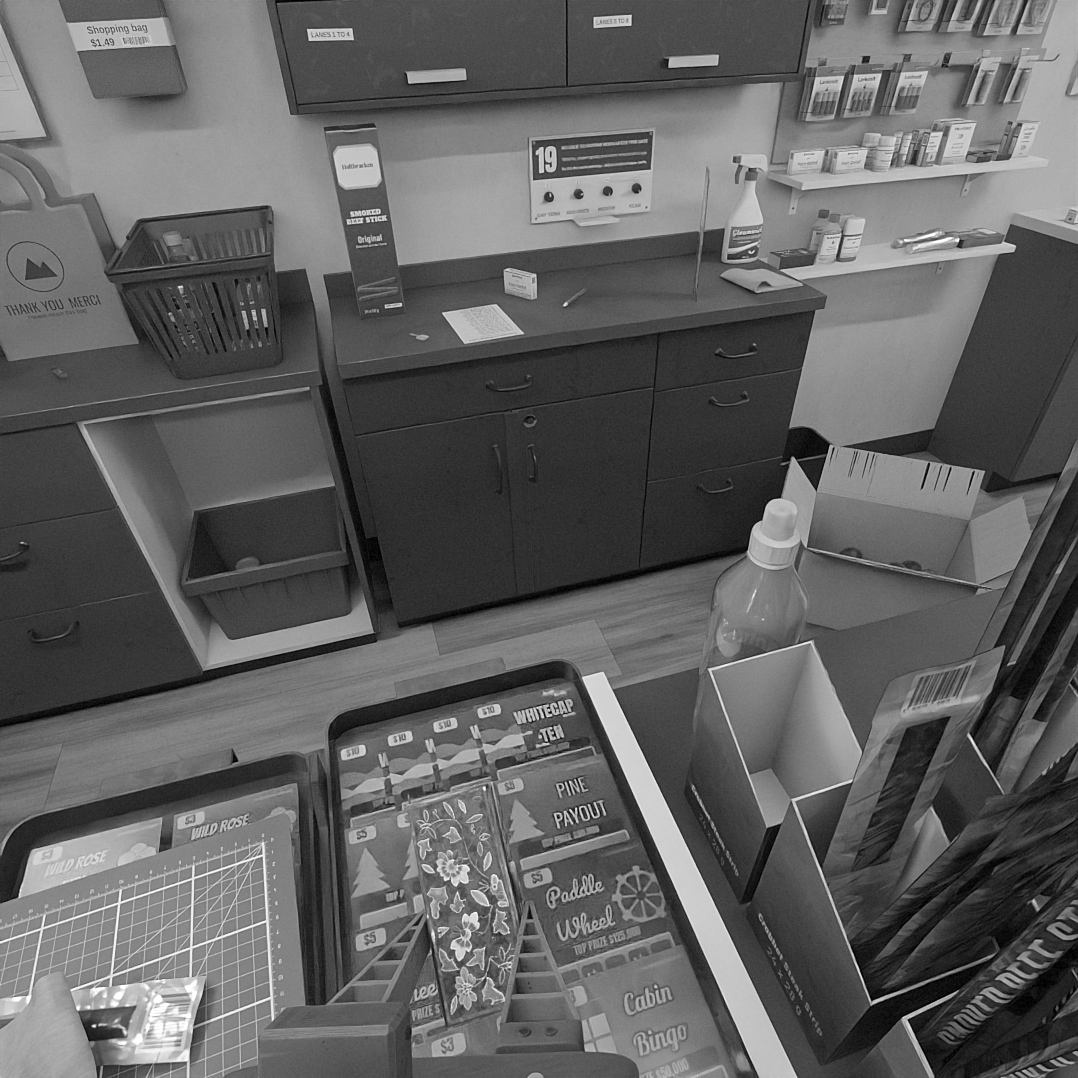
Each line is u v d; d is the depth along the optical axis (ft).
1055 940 0.845
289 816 1.878
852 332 7.633
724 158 6.074
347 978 1.572
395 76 4.505
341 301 5.742
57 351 5.038
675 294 5.627
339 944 1.578
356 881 1.727
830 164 6.106
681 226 6.341
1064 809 0.887
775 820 1.857
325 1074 0.544
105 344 5.104
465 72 4.529
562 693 2.162
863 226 6.417
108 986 1.433
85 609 5.322
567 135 5.555
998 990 0.956
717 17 4.824
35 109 4.491
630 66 4.858
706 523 6.847
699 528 6.862
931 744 1.160
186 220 5.077
